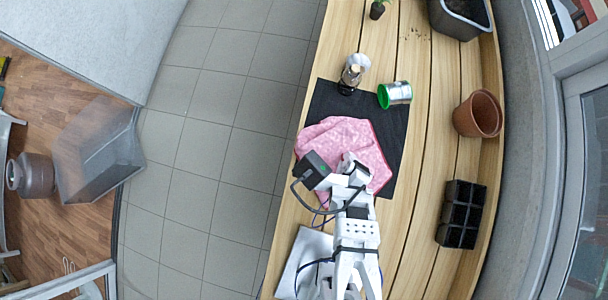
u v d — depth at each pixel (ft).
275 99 4.308
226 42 4.432
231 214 4.108
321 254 1.465
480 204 1.424
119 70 3.254
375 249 0.855
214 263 4.014
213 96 4.318
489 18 1.355
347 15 1.682
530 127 1.130
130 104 4.317
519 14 1.163
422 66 1.642
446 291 1.469
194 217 4.098
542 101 1.016
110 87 3.150
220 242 4.056
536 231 0.934
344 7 1.691
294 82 4.339
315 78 1.627
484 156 1.516
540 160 1.002
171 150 4.219
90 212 4.077
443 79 1.633
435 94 1.620
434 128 1.594
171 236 4.057
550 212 0.862
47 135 4.265
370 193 1.087
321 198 1.515
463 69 1.646
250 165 4.192
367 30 1.668
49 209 4.057
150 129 4.261
